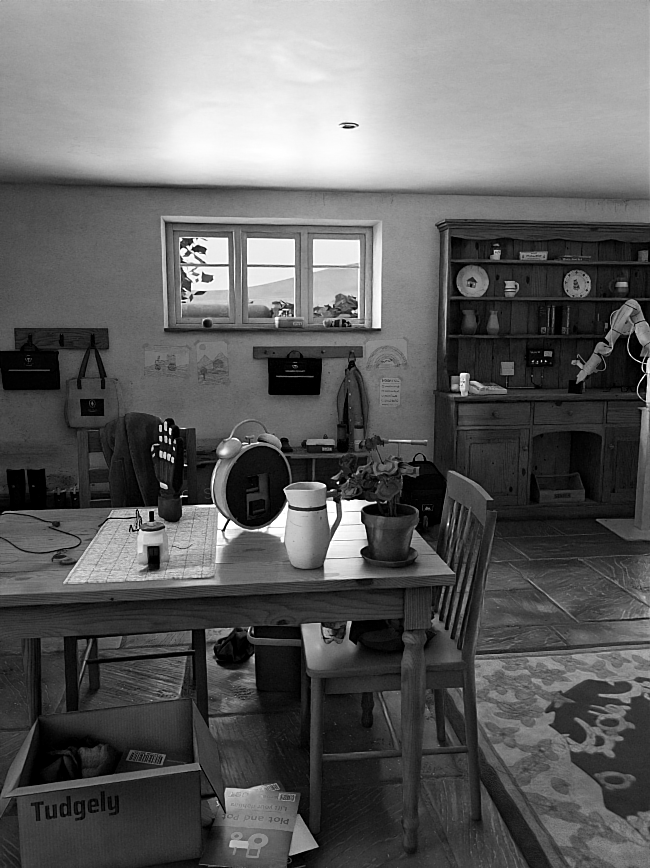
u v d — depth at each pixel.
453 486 2.101
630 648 2.886
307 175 4.297
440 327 4.966
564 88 2.726
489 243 4.976
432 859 1.759
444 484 4.690
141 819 1.709
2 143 3.553
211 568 1.640
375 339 5.007
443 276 4.874
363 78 2.619
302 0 1.993
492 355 5.099
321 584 1.579
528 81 2.649
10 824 1.879
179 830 1.737
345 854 1.774
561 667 2.725
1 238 4.591
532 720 2.357
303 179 4.414
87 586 1.537
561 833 1.831
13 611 1.553
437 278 5.001
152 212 4.688
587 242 5.067
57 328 4.698
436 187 4.663
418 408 5.122
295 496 1.620
